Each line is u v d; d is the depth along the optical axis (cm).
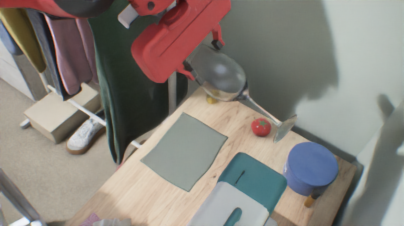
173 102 119.3
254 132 101.7
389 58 93.6
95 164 176.3
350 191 98.1
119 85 108.1
